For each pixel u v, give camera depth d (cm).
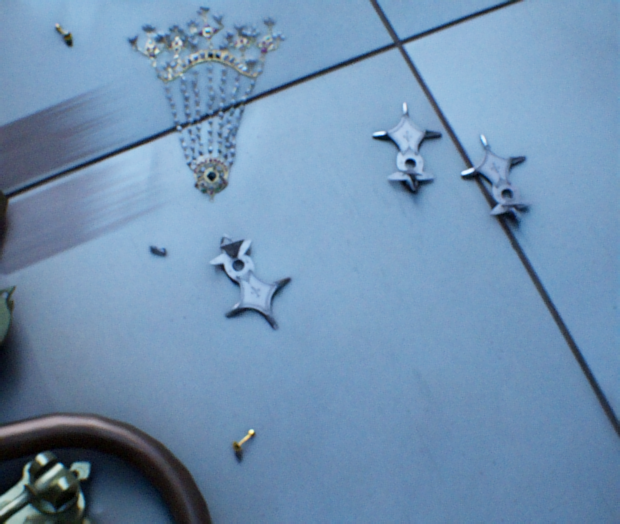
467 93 84.3
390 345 76.2
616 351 76.5
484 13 87.6
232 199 80.1
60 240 78.4
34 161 80.9
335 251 78.8
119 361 75.1
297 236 79.2
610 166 82.3
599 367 76.0
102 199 79.8
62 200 79.7
